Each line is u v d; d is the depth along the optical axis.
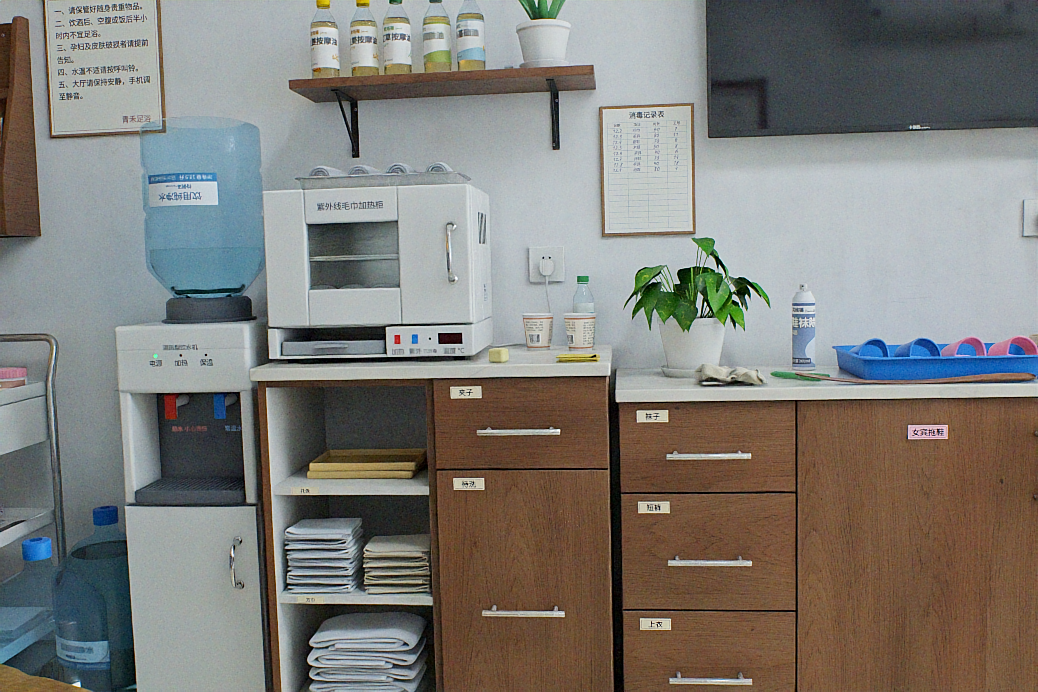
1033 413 1.959
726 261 2.396
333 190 2.093
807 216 2.367
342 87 2.270
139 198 2.538
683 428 2.035
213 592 2.202
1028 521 1.977
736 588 2.051
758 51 2.283
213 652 2.214
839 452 2.005
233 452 2.309
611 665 2.052
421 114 2.444
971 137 2.312
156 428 2.314
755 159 2.369
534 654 2.067
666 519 2.054
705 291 2.115
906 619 2.019
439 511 2.062
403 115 2.449
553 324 2.453
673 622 2.071
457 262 2.077
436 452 2.052
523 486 2.039
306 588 2.161
